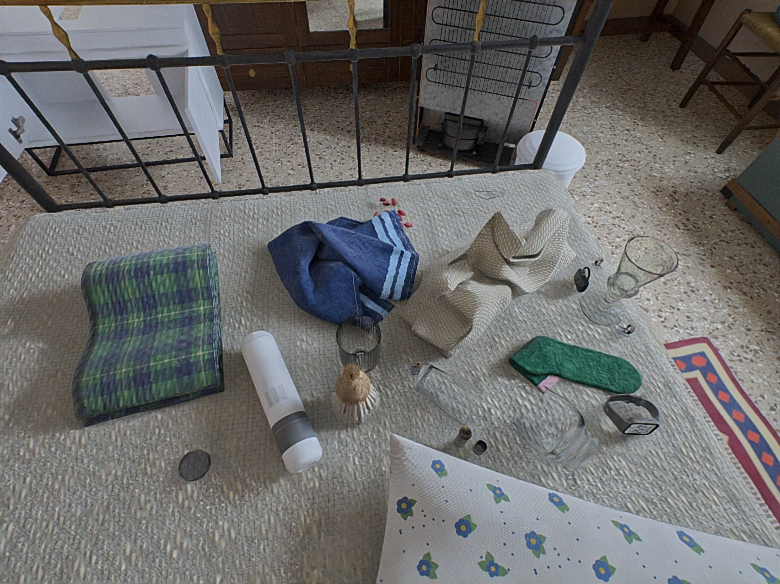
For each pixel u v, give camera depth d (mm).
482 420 682
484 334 785
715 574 476
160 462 633
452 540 491
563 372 723
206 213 944
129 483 616
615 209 1766
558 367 727
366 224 900
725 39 1950
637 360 751
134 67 833
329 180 1836
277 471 631
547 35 1398
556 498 535
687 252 1631
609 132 2090
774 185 1593
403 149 1979
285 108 2155
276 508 602
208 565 561
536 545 481
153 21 1440
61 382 713
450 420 680
